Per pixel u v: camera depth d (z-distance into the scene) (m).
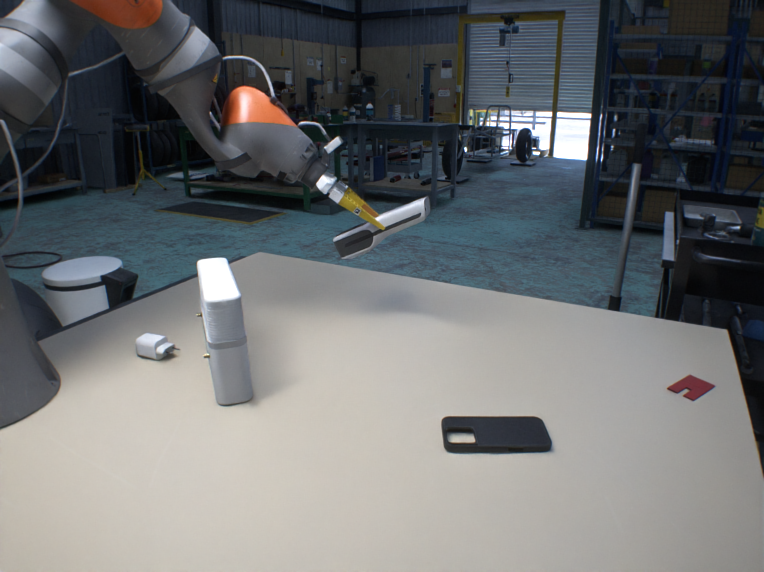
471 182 7.537
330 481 0.667
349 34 13.040
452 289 1.334
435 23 12.190
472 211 5.668
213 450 0.724
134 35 0.799
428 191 5.780
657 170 7.561
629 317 1.157
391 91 13.078
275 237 4.658
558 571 0.525
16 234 4.863
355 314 1.185
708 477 0.650
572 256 4.097
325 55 12.213
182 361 0.972
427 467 0.693
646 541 0.556
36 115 0.773
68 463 0.683
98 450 0.714
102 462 0.689
